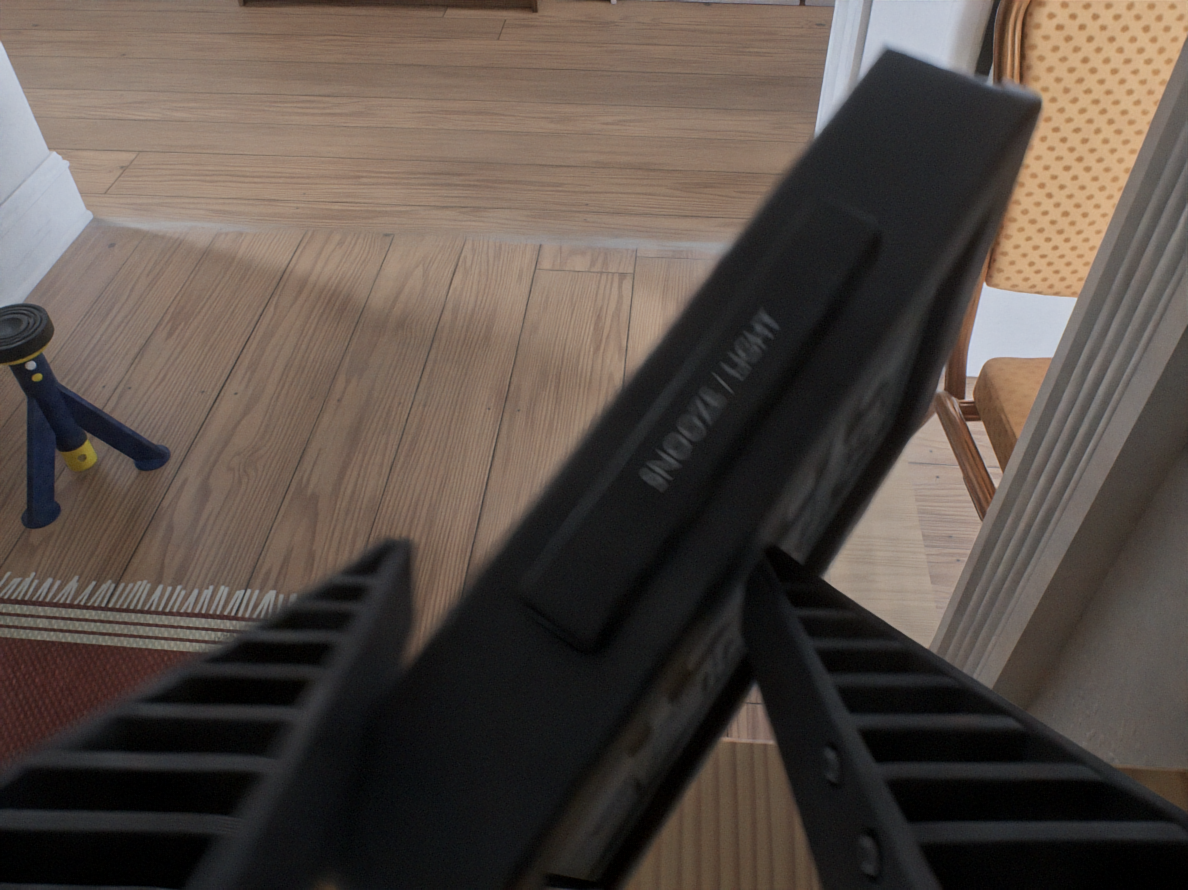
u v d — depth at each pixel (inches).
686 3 119.40
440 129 96.41
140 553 58.48
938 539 59.02
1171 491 19.43
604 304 75.88
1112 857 2.74
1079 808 3.05
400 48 110.28
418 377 69.84
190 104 100.73
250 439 65.41
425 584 56.79
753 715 50.70
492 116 98.31
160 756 3.03
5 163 74.84
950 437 44.29
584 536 4.17
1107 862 2.74
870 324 4.60
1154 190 19.54
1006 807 3.05
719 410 4.36
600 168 90.79
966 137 5.03
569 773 3.85
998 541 27.15
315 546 58.84
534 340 72.76
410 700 4.09
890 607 55.49
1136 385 18.74
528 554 4.32
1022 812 3.05
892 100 5.24
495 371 70.27
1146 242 19.70
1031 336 66.32
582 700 3.97
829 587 4.57
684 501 4.19
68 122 98.15
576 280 78.16
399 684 4.14
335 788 3.54
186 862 2.69
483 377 69.80
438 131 96.11
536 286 77.60
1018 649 24.39
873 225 4.71
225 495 61.81
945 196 4.88
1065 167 40.97
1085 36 37.95
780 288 4.62
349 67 106.79
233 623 54.61
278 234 83.15
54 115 99.29
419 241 82.25
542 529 4.37
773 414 4.45
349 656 3.75
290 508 61.01
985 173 4.91
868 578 56.96
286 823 2.94
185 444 65.09
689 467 4.26
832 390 4.47
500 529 59.74
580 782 3.85
